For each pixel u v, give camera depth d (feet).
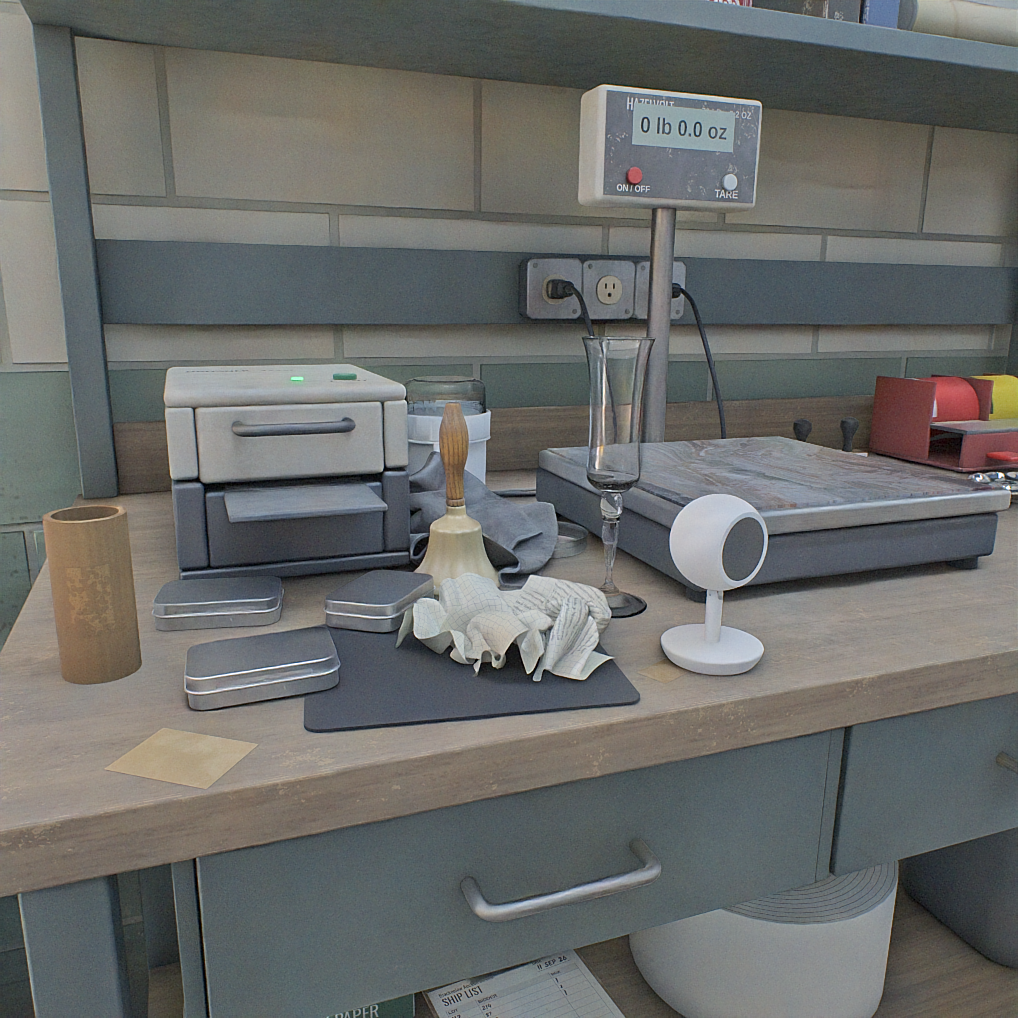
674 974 3.665
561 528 3.009
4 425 3.521
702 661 1.889
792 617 2.261
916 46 3.384
